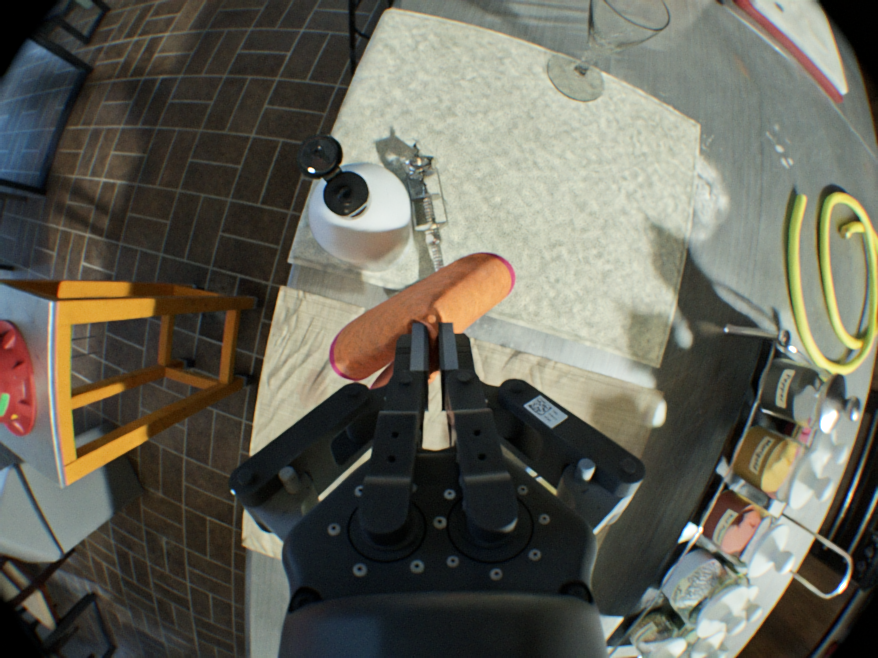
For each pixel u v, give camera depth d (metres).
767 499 0.360
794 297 0.390
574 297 0.381
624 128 0.364
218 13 1.111
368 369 0.230
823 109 0.373
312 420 0.118
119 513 1.322
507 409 0.129
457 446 0.105
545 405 0.122
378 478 0.093
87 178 1.156
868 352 0.428
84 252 1.194
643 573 0.431
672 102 0.366
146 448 1.297
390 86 0.349
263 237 1.244
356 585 0.074
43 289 0.496
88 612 1.390
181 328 1.259
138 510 1.324
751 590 0.295
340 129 0.351
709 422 0.410
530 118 0.359
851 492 0.925
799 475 0.240
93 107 1.111
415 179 0.356
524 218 0.370
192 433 1.301
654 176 0.371
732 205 0.383
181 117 1.167
